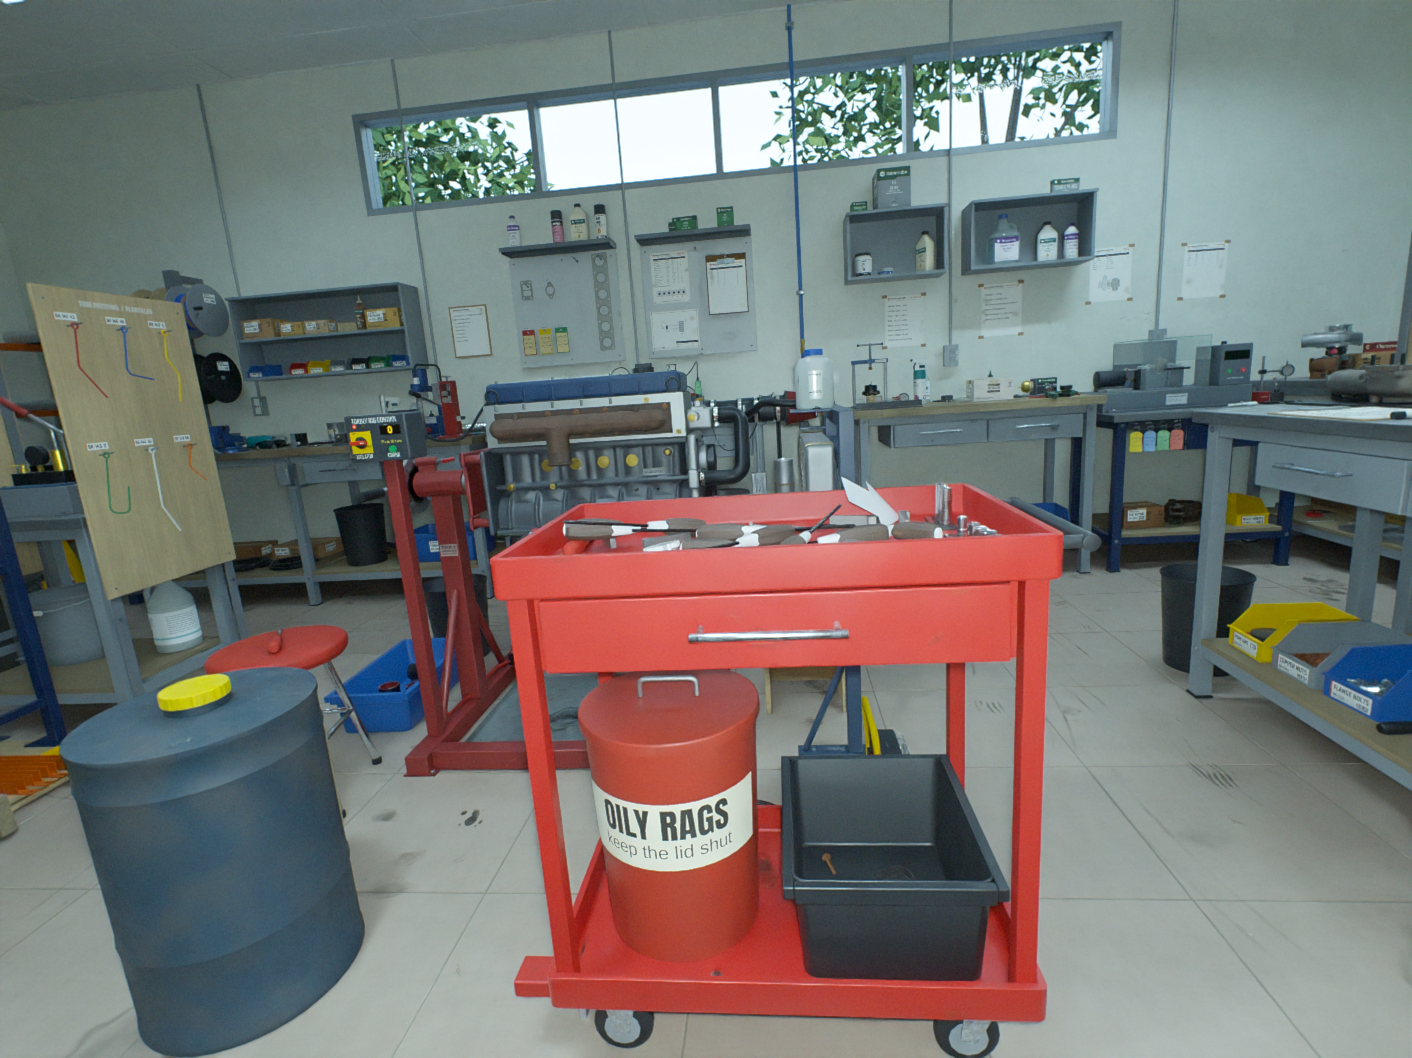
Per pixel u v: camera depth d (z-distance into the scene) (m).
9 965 1.426
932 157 3.731
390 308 4.005
